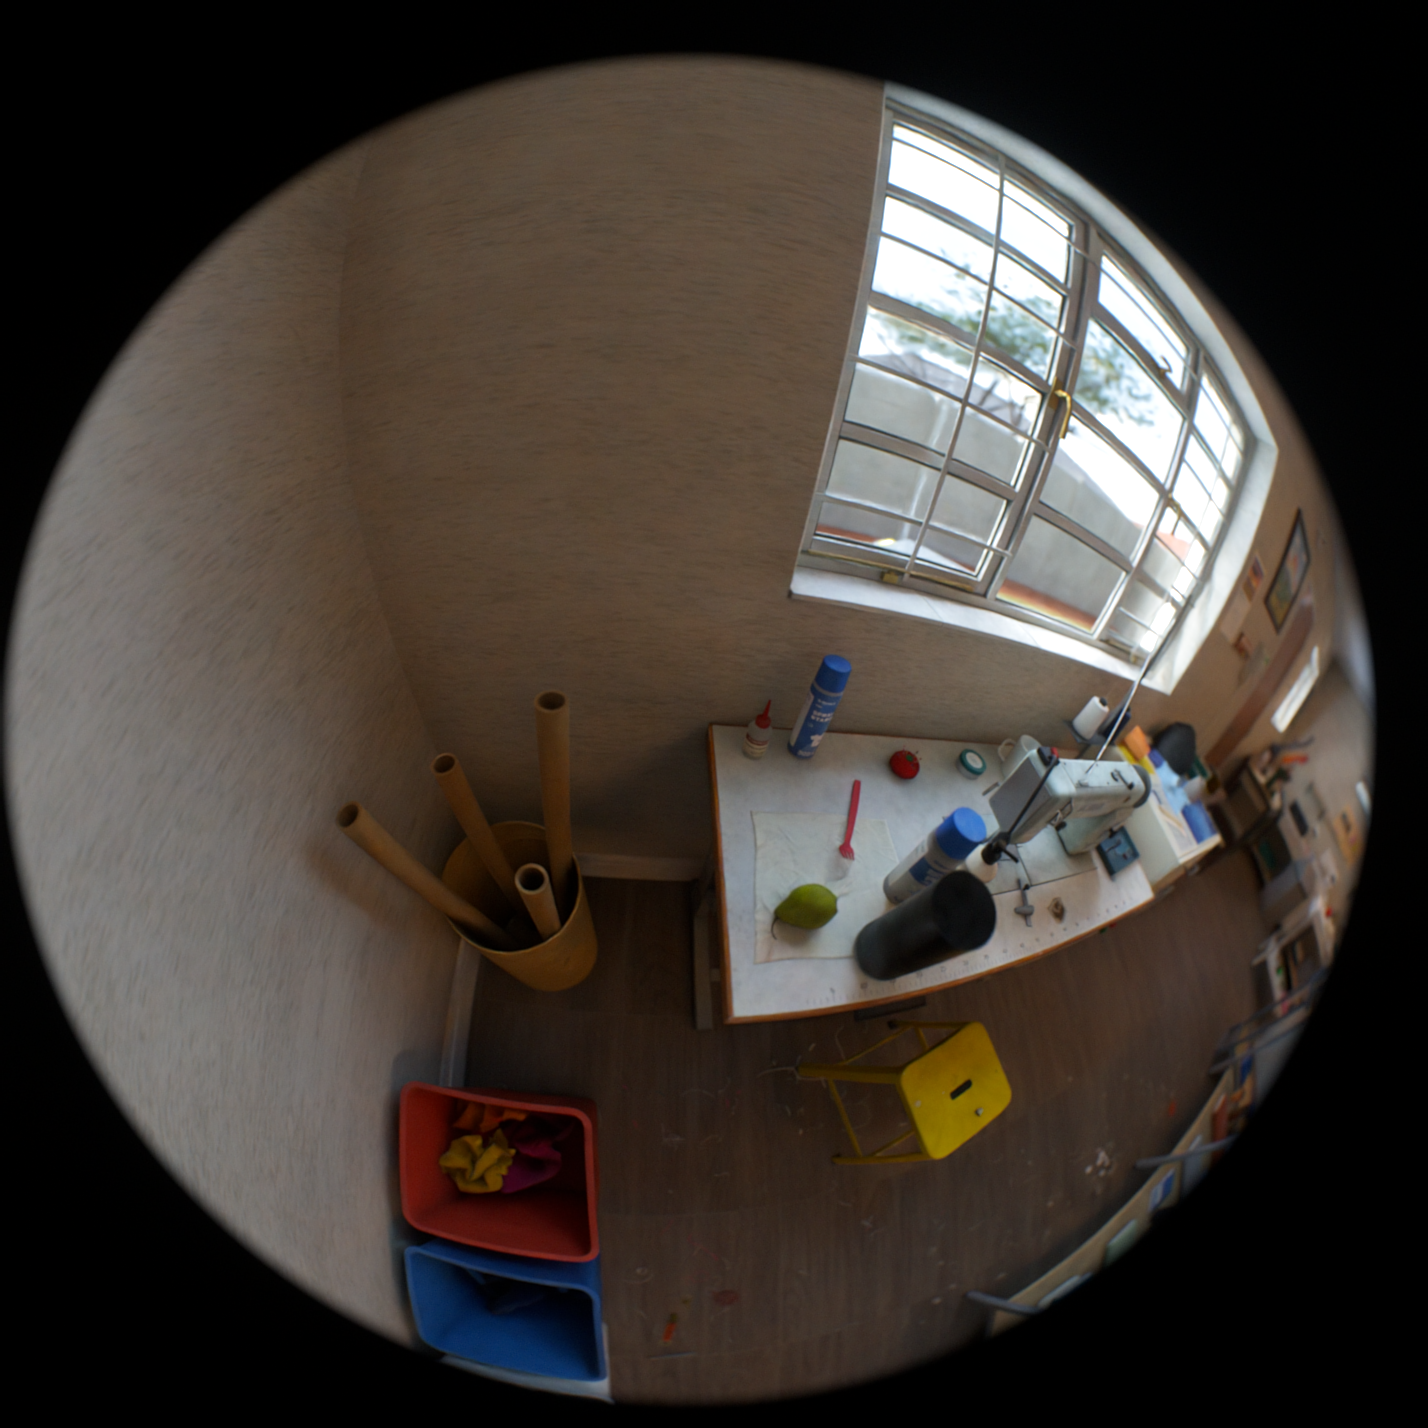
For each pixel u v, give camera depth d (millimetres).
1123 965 1060
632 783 989
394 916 666
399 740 722
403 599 605
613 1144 734
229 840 281
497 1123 574
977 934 384
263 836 344
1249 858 1445
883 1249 427
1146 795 538
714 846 665
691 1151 739
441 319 292
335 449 372
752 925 549
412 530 518
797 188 177
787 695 797
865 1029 1025
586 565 595
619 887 1324
